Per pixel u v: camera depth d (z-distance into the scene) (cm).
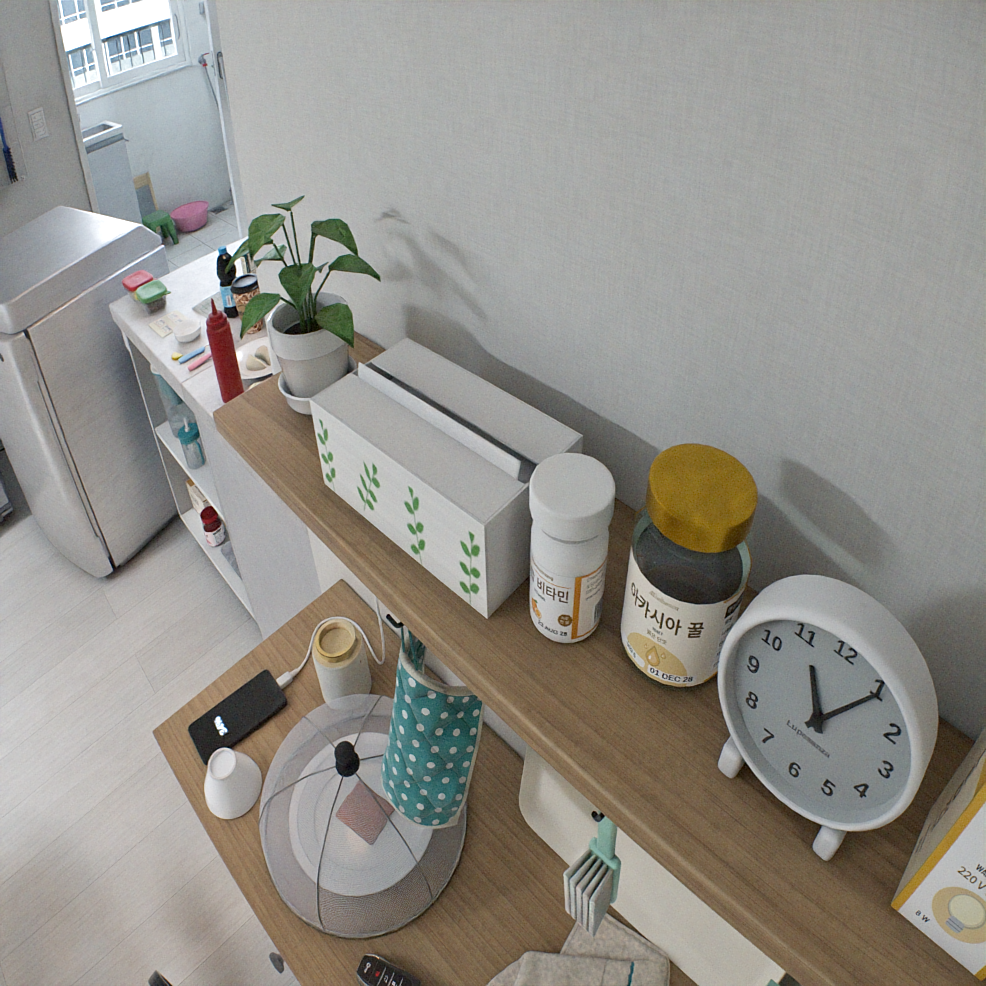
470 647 46.6
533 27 43.8
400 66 54.9
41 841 157.5
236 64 74.9
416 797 67.6
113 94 408.9
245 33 70.6
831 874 34.4
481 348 63.0
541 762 81.9
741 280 40.9
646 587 40.5
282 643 106.3
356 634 96.6
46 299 177.3
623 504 56.6
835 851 34.2
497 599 48.5
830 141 33.0
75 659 202.3
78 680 196.5
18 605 217.8
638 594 41.6
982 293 30.0
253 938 146.3
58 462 195.4
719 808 37.9
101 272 192.5
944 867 28.8
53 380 185.8
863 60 29.7
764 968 64.4
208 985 137.3
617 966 70.9
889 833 35.7
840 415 39.5
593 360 53.4
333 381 64.2
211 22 296.6
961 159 28.2
